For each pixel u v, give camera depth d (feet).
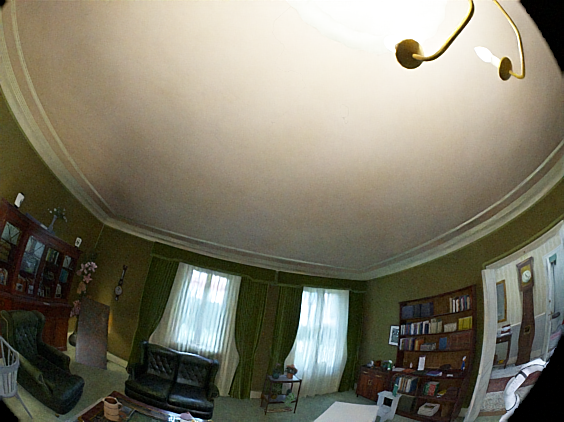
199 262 11.094
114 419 1.586
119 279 9.662
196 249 11.853
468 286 4.467
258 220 6.910
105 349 6.270
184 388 5.673
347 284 12.523
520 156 1.561
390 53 1.717
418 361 5.518
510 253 2.899
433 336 5.551
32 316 2.308
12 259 2.628
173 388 5.353
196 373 6.774
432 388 3.228
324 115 2.967
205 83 2.702
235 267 11.490
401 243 7.143
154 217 8.524
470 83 1.382
